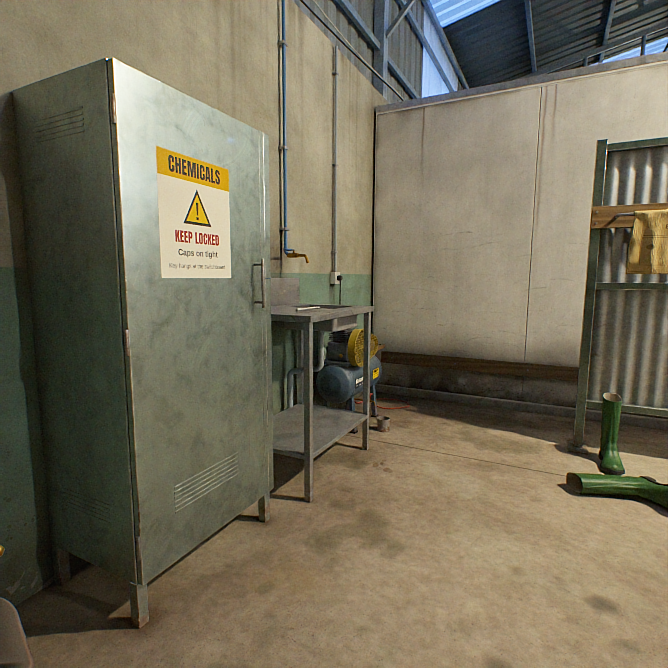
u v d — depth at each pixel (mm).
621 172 2412
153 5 1668
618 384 2532
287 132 2527
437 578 1485
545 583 1462
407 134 3525
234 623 1290
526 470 2321
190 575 1497
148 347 1205
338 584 1455
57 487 1382
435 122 3415
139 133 1137
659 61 2750
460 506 1953
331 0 3154
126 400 1181
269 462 1776
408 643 1221
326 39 2862
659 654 1187
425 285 3597
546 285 3186
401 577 1490
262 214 1631
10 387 1307
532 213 3175
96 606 1355
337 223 3171
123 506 1236
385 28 3820
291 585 1449
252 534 1736
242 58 2140
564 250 3108
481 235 3353
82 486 1318
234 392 1549
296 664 1154
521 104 3128
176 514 1337
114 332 1168
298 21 2557
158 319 1230
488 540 1701
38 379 1362
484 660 1167
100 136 1106
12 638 168
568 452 2562
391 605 1362
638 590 1431
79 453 1306
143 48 1641
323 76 2857
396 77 4436
